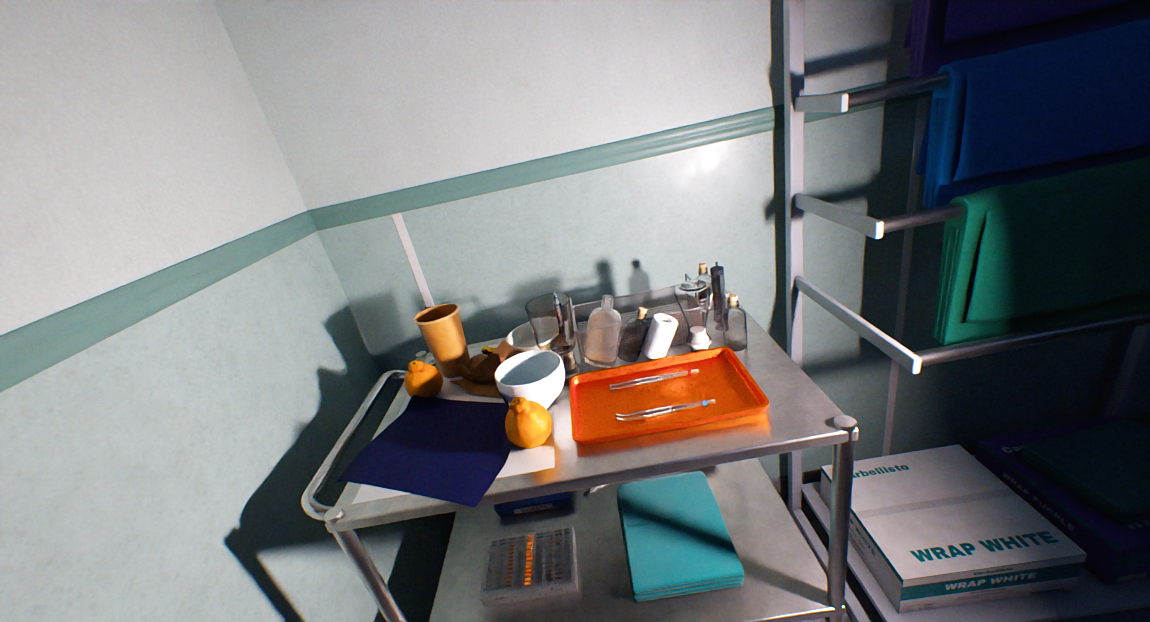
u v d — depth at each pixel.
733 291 1.219
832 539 0.694
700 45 0.978
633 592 0.828
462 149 1.052
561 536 0.958
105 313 0.595
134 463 0.599
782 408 0.662
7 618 0.453
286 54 0.964
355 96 1.001
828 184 1.108
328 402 1.032
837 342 1.293
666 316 0.828
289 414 0.901
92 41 0.658
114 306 0.607
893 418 1.412
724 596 0.808
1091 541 1.047
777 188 1.109
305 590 0.849
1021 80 0.785
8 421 0.484
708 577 0.805
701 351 0.811
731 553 0.835
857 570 1.178
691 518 0.918
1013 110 0.799
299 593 0.833
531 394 0.727
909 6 0.958
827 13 0.959
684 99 1.021
